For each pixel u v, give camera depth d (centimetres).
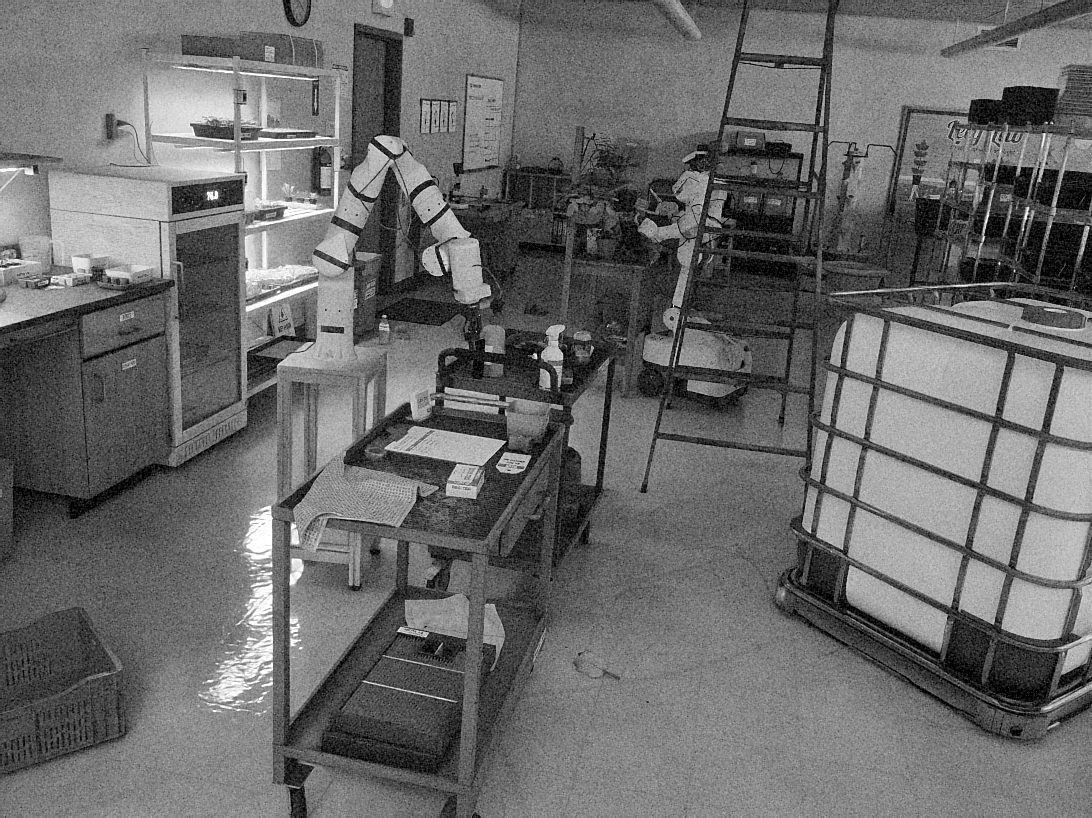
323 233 713.9
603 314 699.2
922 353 309.8
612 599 364.8
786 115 1144.6
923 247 1136.9
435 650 271.7
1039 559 285.8
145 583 348.9
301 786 237.8
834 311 938.5
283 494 347.1
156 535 385.7
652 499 462.2
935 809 265.5
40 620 283.1
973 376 295.6
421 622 294.4
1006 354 291.7
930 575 314.8
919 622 320.4
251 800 248.1
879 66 1109.4
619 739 284.1
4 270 376.8
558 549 337.5
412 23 819.8
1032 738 300.7
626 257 601.2
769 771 275.4
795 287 545.4
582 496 410.1
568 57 1178.1
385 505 226.8
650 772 270.9
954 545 302.6
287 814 244.4
